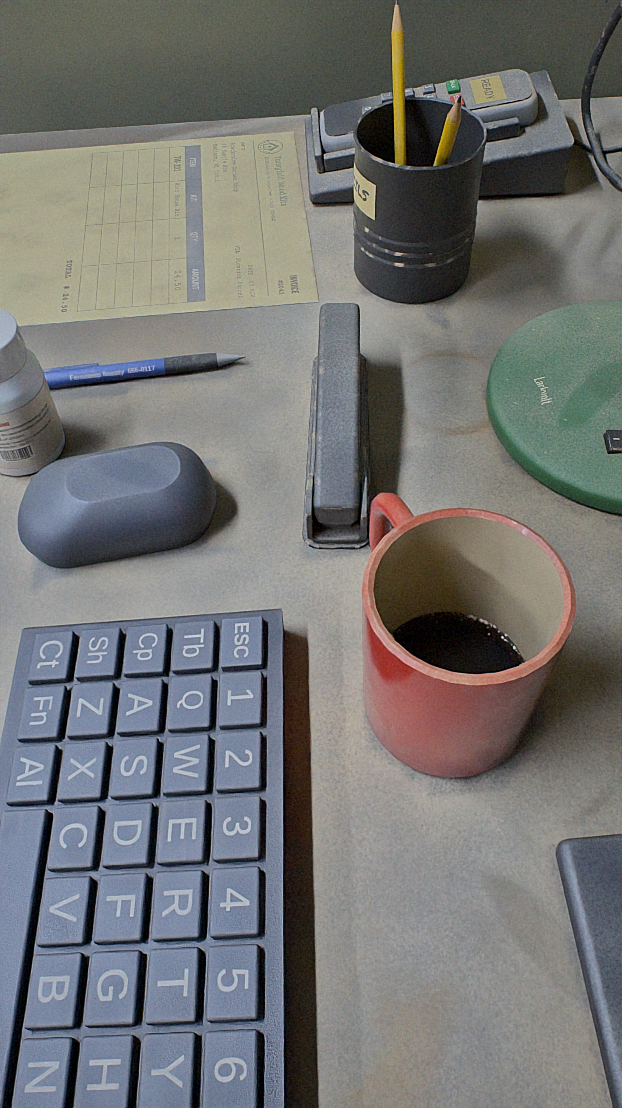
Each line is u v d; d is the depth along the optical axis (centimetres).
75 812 39.1
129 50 75.8
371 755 42.4
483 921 37.9
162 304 61.8
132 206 68.6
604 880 37.5
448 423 54.8
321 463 48.0
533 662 34.1
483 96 66.5
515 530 38.0
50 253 65.4
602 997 34.9
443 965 37.0
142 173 71.2
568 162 66.1
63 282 63.4
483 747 38.7
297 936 37.8
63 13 73.1
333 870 39.3
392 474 52.5
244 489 52.1
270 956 35.4
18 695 43.4
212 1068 32.8
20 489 52.4
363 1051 35.2
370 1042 35.4
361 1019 35.9
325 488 47.3
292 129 74.8
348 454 48.2
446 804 40.9
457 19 75.9
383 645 35.0
